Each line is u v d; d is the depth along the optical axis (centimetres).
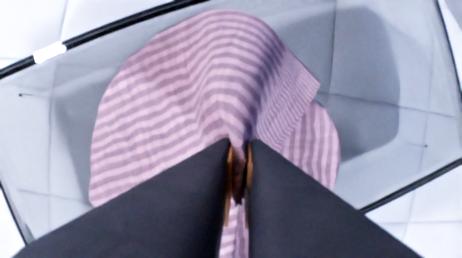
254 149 8.4
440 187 23.7
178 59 13.2
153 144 13.2
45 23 19.4
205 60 11.5
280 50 12.3
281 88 12.1
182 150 13.2
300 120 14.0
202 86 11.2
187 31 13.0
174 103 13.4
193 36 12.8
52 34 19.5
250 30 11.2
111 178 12.7
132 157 13.0
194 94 12.7
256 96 9.8
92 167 13.0
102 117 13.1
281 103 12.4
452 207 24.0
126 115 13.2
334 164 14.4
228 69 9.9
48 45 19.6
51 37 19.5
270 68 11.0
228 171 7.2
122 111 13.1
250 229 5.5
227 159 7.4
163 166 13.1
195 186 5.1
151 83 13.3
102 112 13.1
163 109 13.4
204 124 10.6
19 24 19.2
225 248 12.3
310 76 13.7
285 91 12.4
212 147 8.1
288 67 12.6
